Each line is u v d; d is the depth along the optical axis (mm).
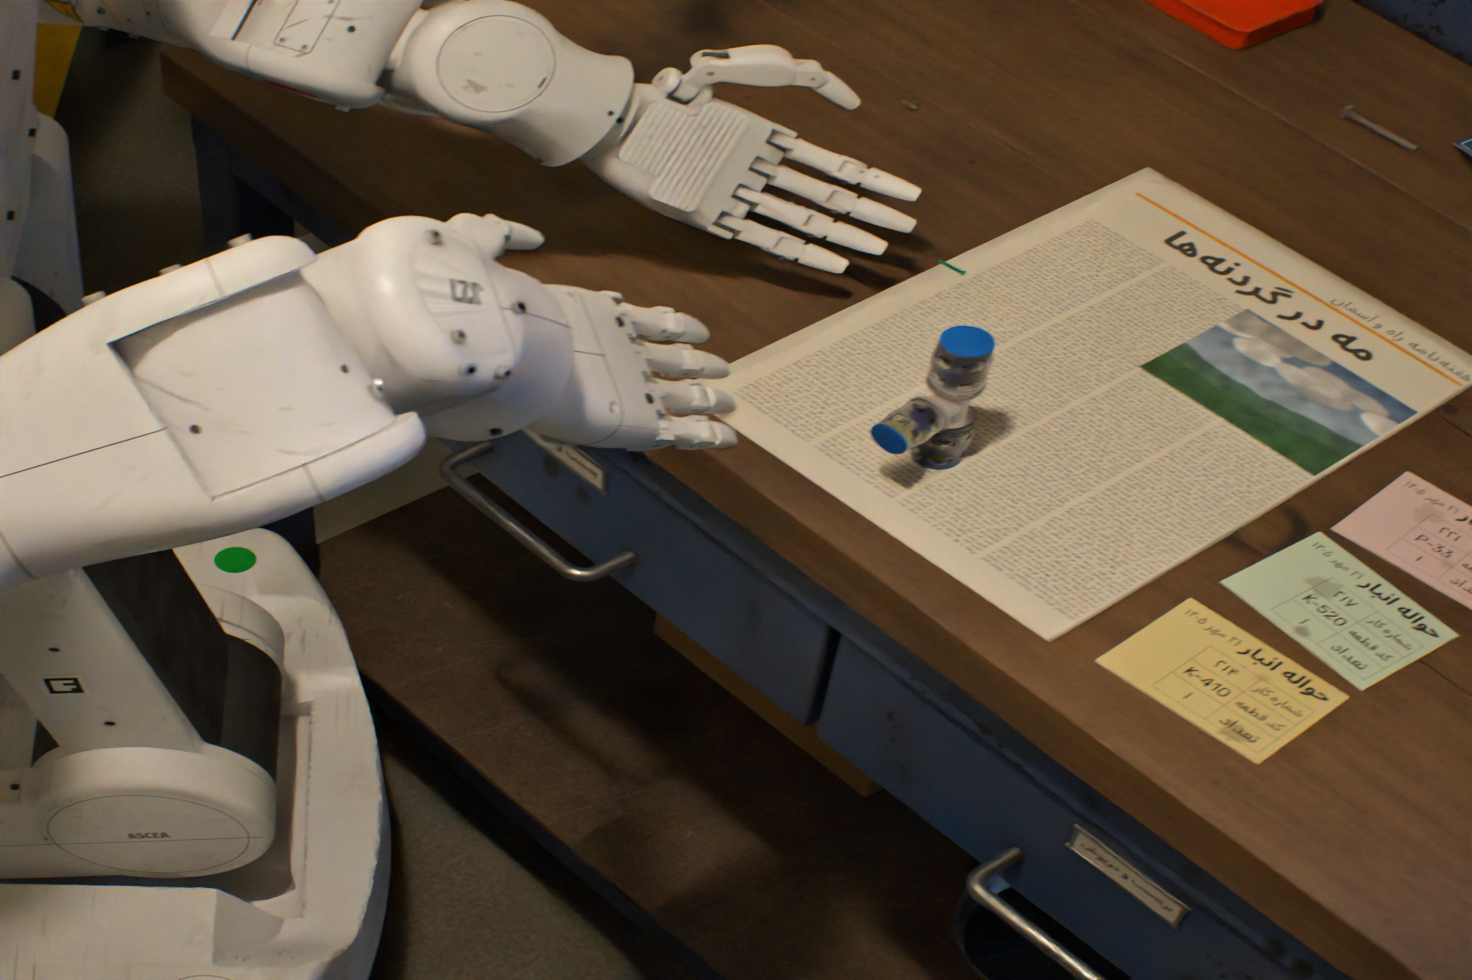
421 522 2115
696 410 1074
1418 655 1259
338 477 781
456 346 835
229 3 1228
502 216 1457
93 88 2847
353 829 1767
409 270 830
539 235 1065
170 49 1556
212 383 776
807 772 1954
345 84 1214
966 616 1260
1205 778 1195
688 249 1446
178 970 1609
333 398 790
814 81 1330
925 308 1423
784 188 1377
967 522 1306
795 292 1426
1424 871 1161
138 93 2844
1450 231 1513
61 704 1528
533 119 1260
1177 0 1637
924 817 1424
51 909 1635
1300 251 1487
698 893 1864
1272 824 1177
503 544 2104
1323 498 1337
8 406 769
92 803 1574
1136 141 1553
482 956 2046
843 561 1291
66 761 1579
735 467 1323
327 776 1800
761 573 1389
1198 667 1244
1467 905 1147
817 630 1388
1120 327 1424
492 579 2075
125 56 2895
